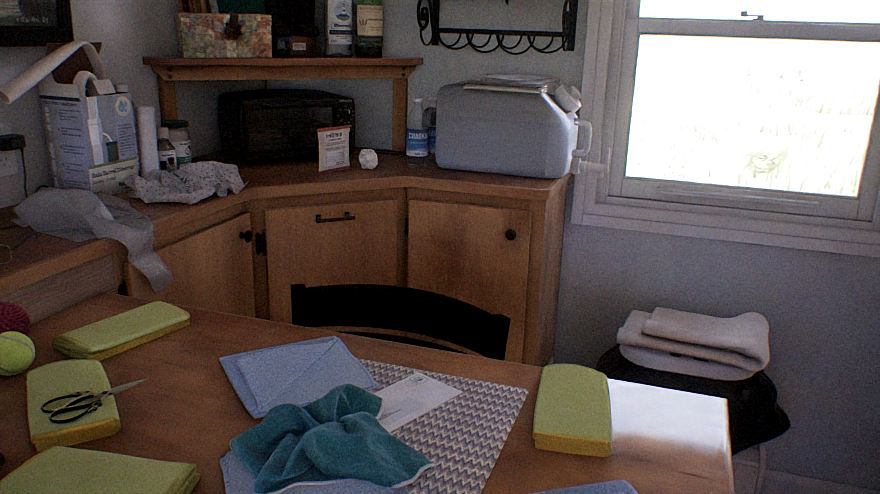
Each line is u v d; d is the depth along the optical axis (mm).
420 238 2069
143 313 1282
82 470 844
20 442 937
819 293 2124
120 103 1723
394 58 2213
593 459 937
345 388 1010
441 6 2245
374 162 2089
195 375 1122
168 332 1264
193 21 1932
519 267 1997
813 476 2279
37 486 813
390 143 2424
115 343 1176
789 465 2293
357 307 1379
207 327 1293
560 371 1105
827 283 2109
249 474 872
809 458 2267
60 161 1684
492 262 2019
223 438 959
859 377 2153
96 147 1673
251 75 2088
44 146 1689
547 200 1958
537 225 1968
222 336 1259
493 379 1137
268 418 924
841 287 2100
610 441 945
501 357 1256
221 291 1783
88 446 933
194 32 1944
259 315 1971
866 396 2161
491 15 2204
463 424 1005
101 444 938
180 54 1995
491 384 1118
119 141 1735
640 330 2070
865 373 2144
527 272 1996
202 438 958
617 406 1067
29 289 1270
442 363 1184
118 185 1750
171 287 1601
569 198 2282
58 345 1182
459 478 887
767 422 1969
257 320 1328
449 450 944
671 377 1967
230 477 865
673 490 879
